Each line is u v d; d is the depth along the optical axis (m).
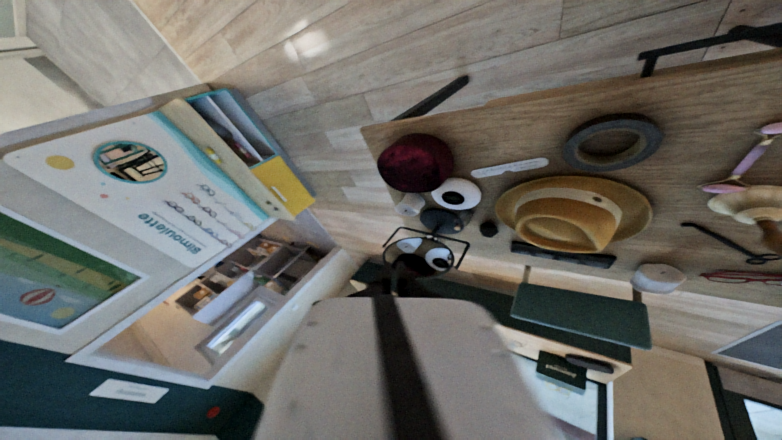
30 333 1.413
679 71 0.370
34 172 1.314
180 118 1.626
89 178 1.470
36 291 1.403
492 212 0.695
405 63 1.118
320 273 3.143
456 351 0.099
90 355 1.613
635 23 0.738
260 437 0.071
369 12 1.021
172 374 2.007
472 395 0.079
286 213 2.157
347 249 3.379
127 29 1.776
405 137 0.592
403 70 1.146
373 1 0.985
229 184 2.091
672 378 1.815
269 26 1.269
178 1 1.393
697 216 0.467
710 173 0.406
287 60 1.384
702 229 0.476
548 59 0.890
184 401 2.123
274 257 4.310
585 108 0.411
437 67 1.072
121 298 1.696
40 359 1.457
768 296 0.531
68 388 1.567
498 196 0.640
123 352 3.201
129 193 1.616
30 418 1.464
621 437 1.651
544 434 0.069
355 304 0.139
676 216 0.484
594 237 0.485
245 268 4.209
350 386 0.083
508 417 0.073
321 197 2.508
